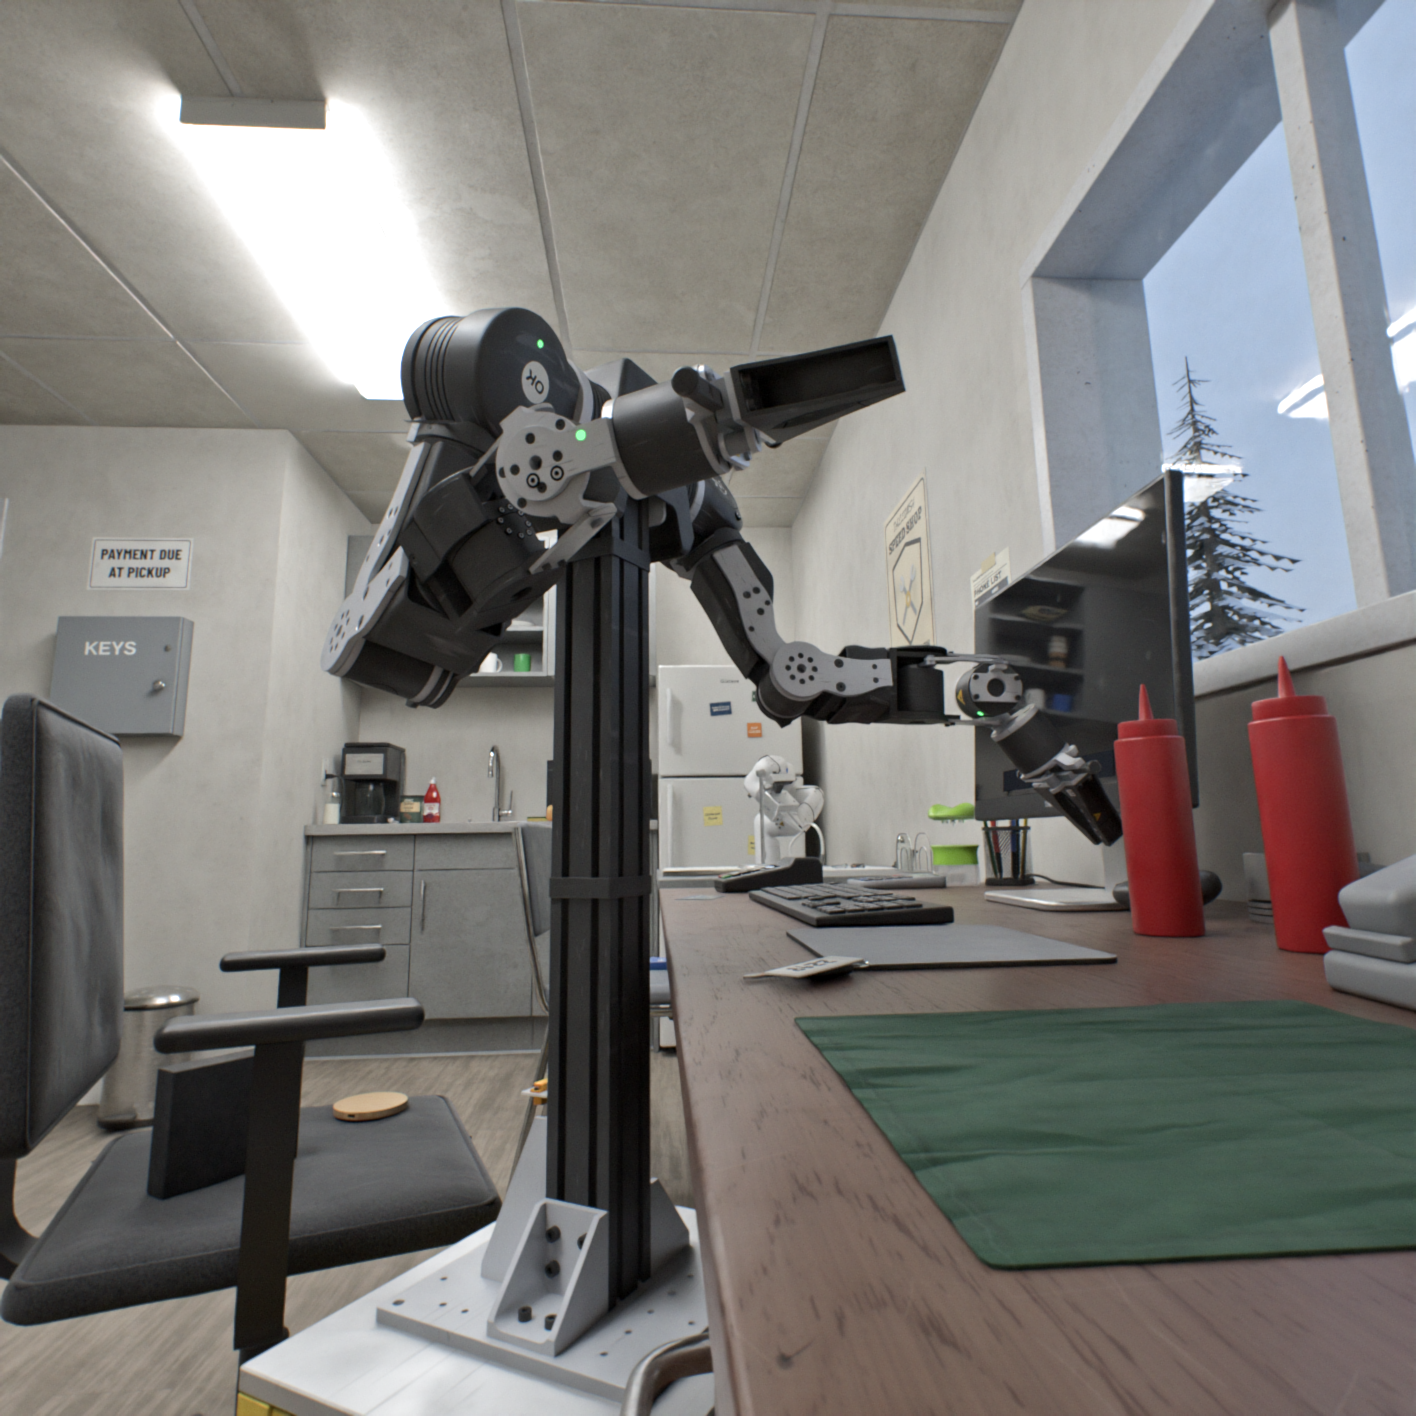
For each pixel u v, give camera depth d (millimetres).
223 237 2305
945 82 1867
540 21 1713
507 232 2303
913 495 2408
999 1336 147
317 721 3659
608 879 701
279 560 3292
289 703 3378
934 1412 128
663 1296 668
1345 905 452
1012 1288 163
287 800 3356
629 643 762
